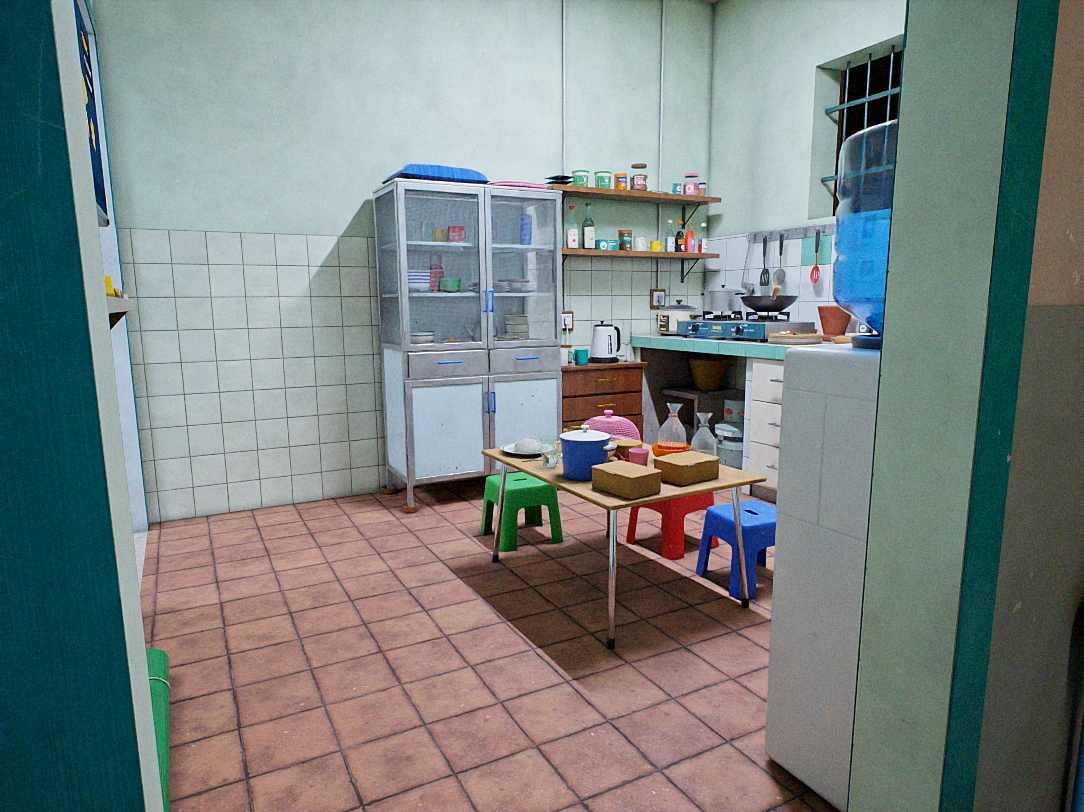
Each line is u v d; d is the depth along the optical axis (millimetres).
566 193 3809
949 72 881
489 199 3292
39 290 406
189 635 2118
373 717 1689
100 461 433
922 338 943
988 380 878
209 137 3106
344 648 2030
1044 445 971
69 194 406
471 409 3410
